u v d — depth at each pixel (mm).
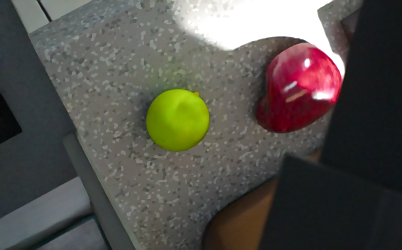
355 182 75
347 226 75
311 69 454
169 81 448
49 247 1544
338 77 468
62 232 1571
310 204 81
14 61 1368
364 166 78
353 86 82
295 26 466
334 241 76
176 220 502
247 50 460
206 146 482
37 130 1457
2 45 1343
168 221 499
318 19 470
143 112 451
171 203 493
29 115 1434
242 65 464
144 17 421
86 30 412
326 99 462
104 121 443
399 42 77
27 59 1377
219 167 495
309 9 464
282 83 449
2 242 1541
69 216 1579
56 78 417
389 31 79
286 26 463
